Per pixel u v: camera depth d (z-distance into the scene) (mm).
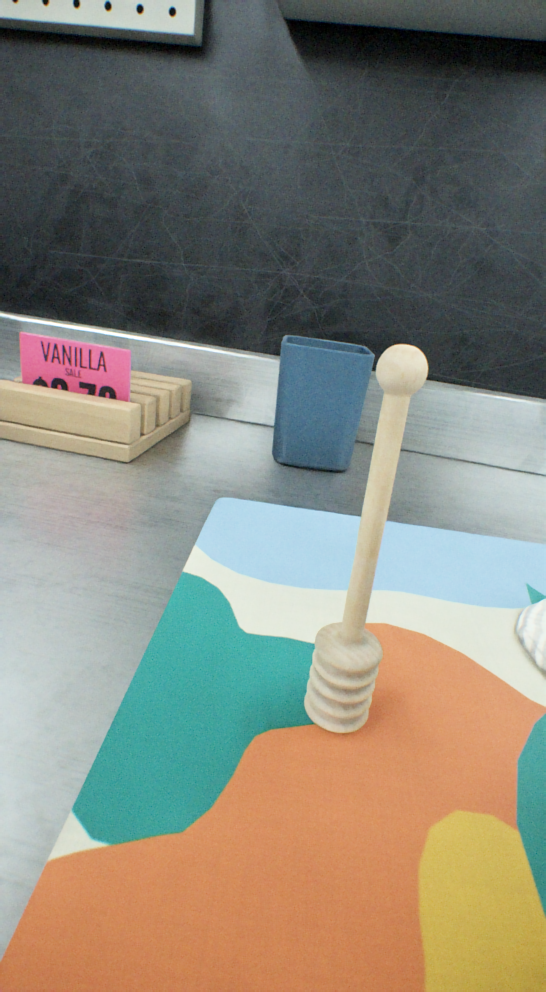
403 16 360
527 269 418
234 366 457
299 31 393
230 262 455
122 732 146
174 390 400
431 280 433
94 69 424
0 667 164
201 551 244
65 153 448
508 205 406
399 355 122
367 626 207
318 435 364
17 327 480
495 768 152
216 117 420
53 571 216
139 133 434
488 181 404
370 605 221
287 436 366
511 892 120
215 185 437
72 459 334
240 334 473
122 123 433
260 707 161
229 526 272
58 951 99
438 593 238
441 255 426
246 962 101
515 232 412
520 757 157
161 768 137
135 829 121
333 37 390
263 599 215
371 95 398
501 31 362
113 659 174
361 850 124
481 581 254
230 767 140
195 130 426
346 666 146
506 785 147
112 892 109
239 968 100
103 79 425
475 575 259
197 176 437
